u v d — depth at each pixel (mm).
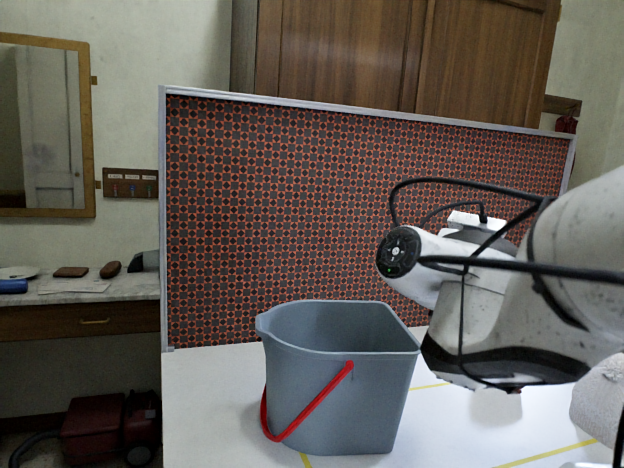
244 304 1367
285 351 869
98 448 1696
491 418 1089
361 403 882
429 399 1156
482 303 462
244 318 1380
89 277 1676
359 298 1516
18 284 1443
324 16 1323
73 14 1570
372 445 919
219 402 1072
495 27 1537
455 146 1497
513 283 315
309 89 1366
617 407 977
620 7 2438
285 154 1291
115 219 1804
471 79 1558
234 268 1325
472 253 441
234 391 1125
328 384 841
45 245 1736
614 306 217
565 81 2433
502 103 1631
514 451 968
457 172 1528
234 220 1287
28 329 1454
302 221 1365
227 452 900
